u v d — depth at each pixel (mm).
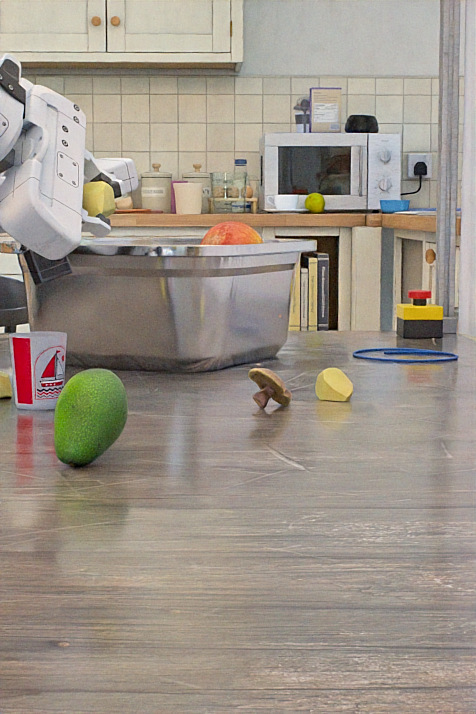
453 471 1093
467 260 2247
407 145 4714
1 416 1378
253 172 4707
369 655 644
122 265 1718
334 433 1276
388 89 4688
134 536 877
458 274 2996
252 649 653
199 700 586
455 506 965
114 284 1737
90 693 594
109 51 4325
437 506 965
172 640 667
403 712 572
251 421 1347
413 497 995
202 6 4326
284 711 573
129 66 4589
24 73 4647
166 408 1433
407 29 4673
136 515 937
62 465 1118
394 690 598
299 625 691
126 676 616
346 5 4656
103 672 621
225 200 4364
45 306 1798
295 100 4681
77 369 1776
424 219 3296
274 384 1421
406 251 4048
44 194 1254
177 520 922
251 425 1322
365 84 4683
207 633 678
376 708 576
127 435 1264
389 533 885
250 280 1776
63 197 1270
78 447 1096
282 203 4182
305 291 4218
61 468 1105
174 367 1738
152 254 1670
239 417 1372
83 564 808
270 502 978
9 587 759
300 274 4226
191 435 1264
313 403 1470
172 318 1712
